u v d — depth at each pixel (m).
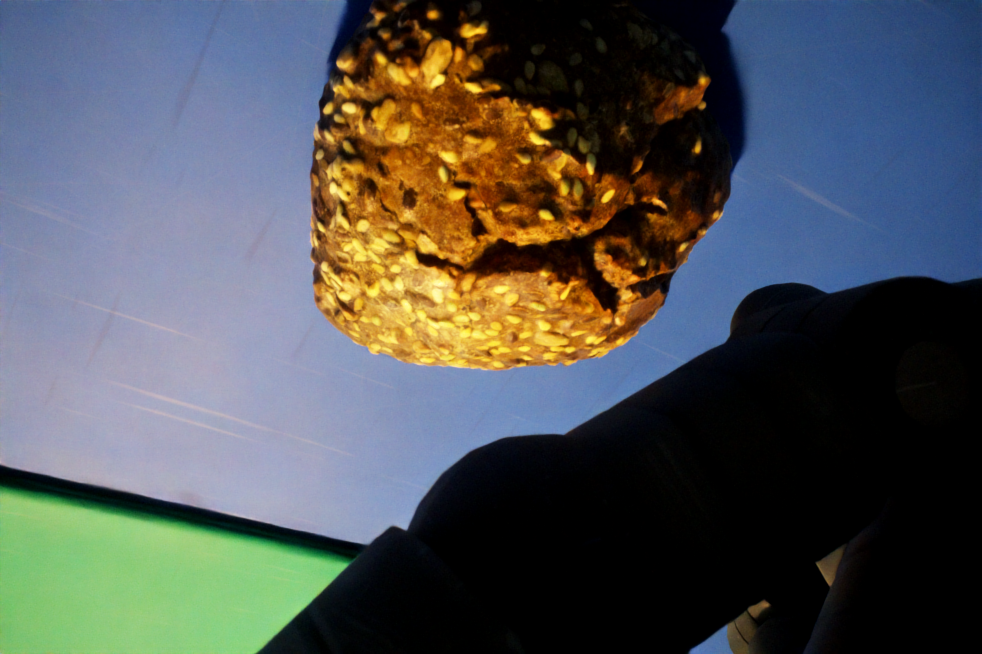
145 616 0.353
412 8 0.202
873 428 0.089
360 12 0.220
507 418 0.314
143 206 0.246
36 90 0.224
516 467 0.082
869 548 0.108
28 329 0.267
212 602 0.353
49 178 0.238
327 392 0.297
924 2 0.237
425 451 0.320
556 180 0.214
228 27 0.219
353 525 0.341
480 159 0.211
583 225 0.219
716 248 0.278
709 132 0.240
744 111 0.249
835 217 0.276
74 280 0.259
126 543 0.325
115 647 0.362
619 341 0.255
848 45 0.241
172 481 0.314
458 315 0.231
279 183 0.246
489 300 0.226
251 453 0.310
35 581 0.331
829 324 0.092
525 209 0.214
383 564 0.080
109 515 0.315
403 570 0.078
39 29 0.215
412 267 0.223
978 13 0.240
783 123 0.253
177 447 0.304
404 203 0.215
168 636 0.362
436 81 0.204
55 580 0.332
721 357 0.094
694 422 0.086
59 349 0.273
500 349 0.242
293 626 0.081
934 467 0.091
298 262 0.263
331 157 0.220
